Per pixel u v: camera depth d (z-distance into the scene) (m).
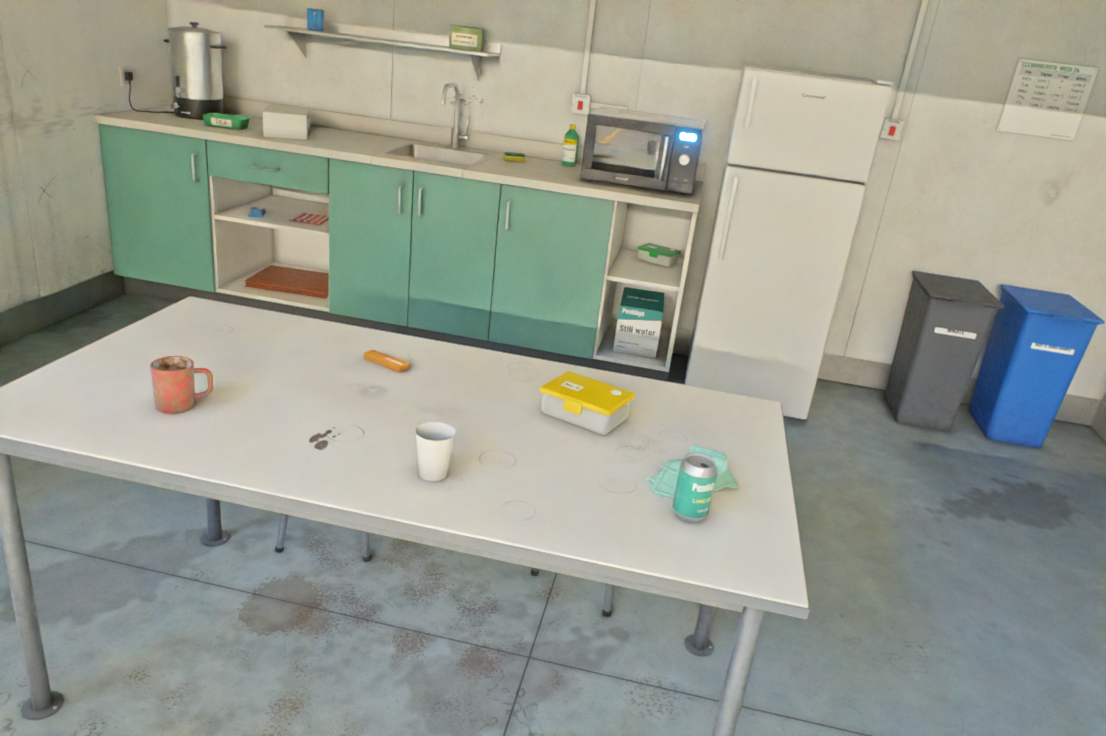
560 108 3.957
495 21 3.869
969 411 3.998
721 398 2.005
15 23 3.303
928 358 3.637
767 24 3.649
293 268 4.353
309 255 4.490
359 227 3.758
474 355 2.082
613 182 3.551
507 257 3.672
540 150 4.032
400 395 1.827
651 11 3.722
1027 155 3.640
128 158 3.857
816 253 3.344
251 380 1.814
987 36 3.502
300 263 4.519
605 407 1.732
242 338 2.020
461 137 4.017
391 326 3.992
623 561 1.353
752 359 3.562
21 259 3.542
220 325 2.080
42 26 3.435
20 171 3.455
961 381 3.649
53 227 3.687
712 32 3.705
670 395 1.988
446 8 3.890
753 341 3.532
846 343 4.107
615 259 3.906
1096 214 3.673
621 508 1.501
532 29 3.850
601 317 3.729
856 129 3.144
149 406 1.656
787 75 3.123
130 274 4.091
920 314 3.640
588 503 1.504
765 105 3.176
